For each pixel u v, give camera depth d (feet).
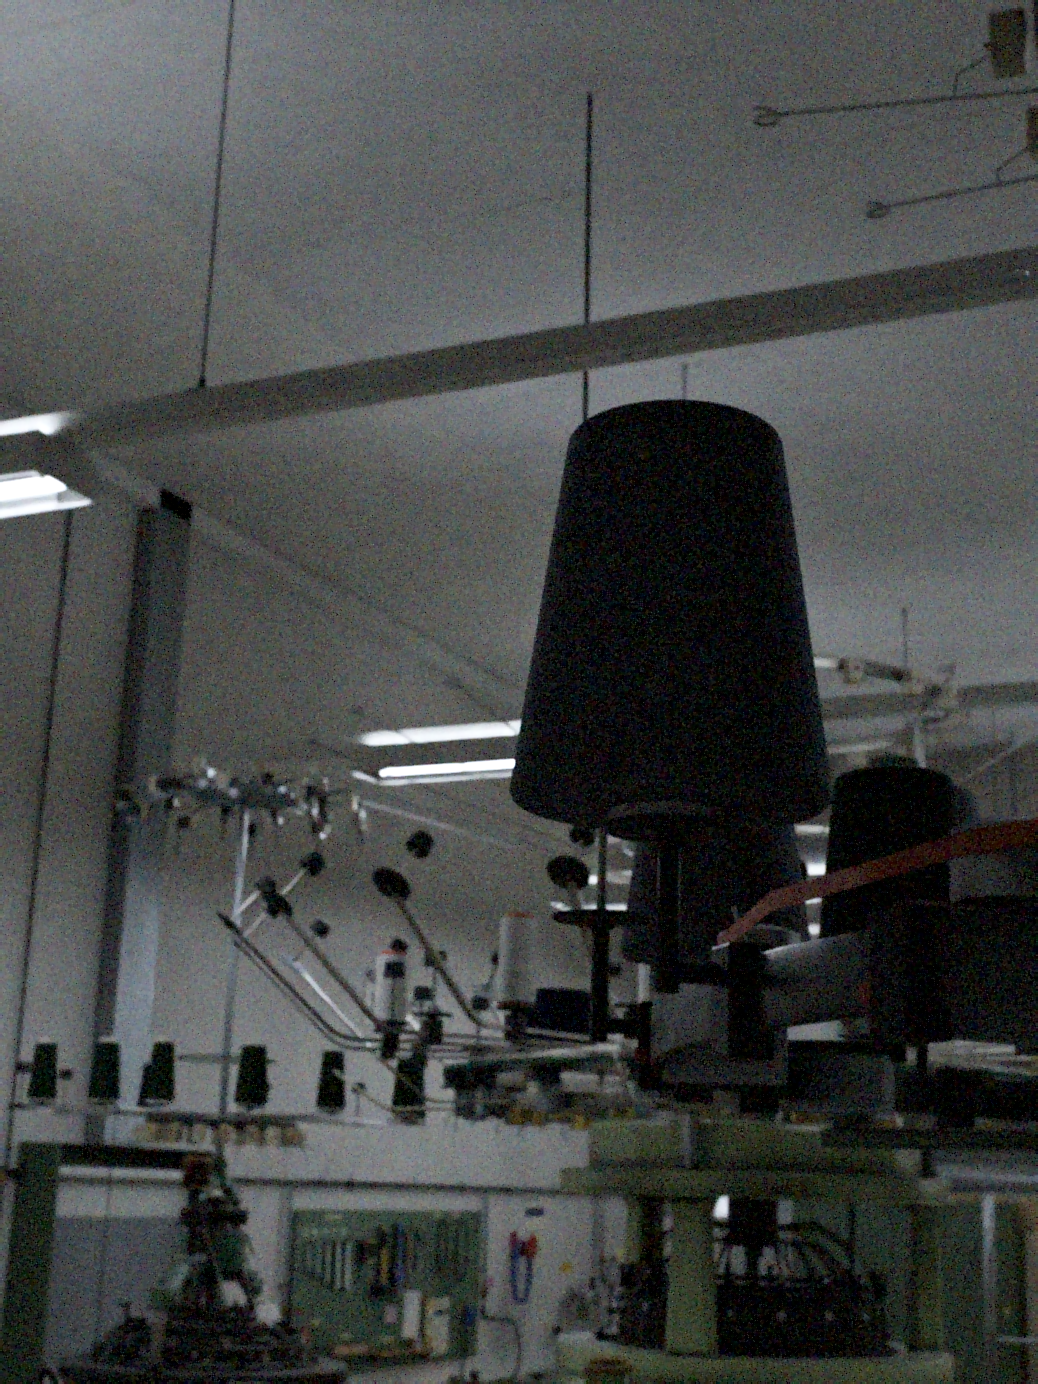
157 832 25.748
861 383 22.049
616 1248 39.502
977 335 20.732
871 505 25.906
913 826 5.107
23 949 23.610
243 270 19.818
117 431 12.897
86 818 24.925
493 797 35.927
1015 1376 26.998
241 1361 17.832
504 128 16.997
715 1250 40.014
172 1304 18.612
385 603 31.573
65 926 24.370
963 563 28.125
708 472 3.568
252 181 18.045
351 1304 29.760
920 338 20.850
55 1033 24.031
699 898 5.760
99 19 15.596
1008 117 16.558
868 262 19.201
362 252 19.349
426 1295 31.936
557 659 3.540
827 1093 5.918
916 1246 13.402
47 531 24.665
